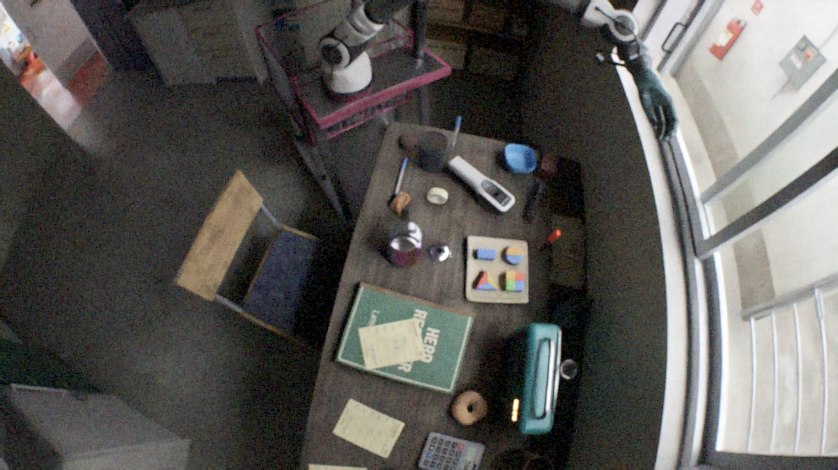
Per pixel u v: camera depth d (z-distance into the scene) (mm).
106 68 2513
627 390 563
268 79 2237
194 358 1406
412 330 801
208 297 901
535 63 1890
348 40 771
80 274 1508
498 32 1807
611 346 682
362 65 918
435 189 929
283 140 1979
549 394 592
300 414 1352
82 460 522
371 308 820
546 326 688
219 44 1791
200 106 2124
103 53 2166
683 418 417
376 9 663
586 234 961
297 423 1332
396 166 1020
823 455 123
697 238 526
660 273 557
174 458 1057
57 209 1699
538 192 970
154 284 1545
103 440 718
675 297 517
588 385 732
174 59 1917
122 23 1807
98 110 2179
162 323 1459
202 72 2068
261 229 1723
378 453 689
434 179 1007
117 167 1878
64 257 1541
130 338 1396
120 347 1363
